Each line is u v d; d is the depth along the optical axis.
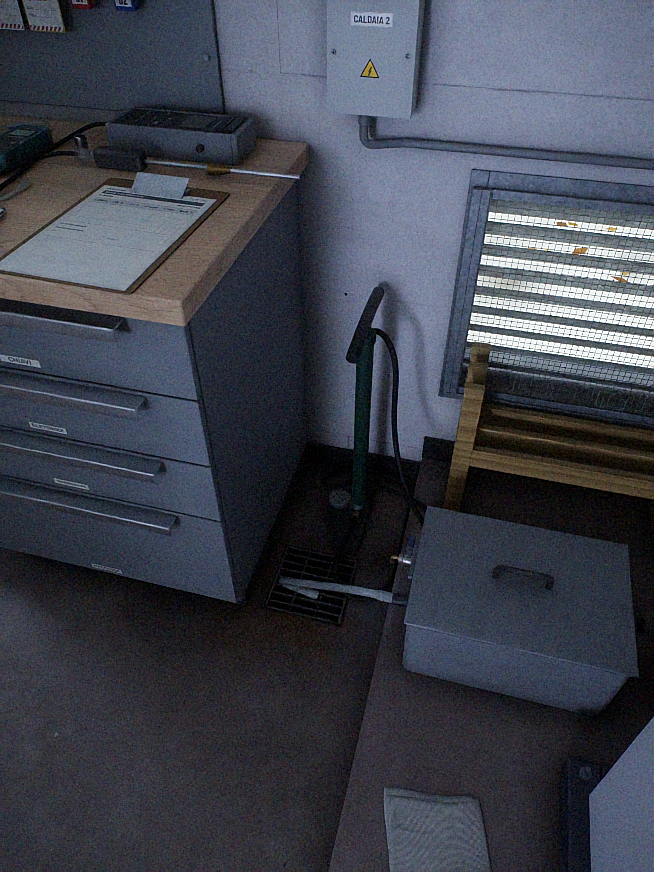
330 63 1.094
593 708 1.214
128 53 1.221
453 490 1.516
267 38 1.153
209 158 1.174
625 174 1.151
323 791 1.238
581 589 1.219
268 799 1.228
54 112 1.355
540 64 1.072
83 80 1.280
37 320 0.931
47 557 1.497
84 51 1.240
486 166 1.203
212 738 1.310
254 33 1.153
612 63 1.046
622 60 1.040
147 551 1.360
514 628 1.161
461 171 1.221
